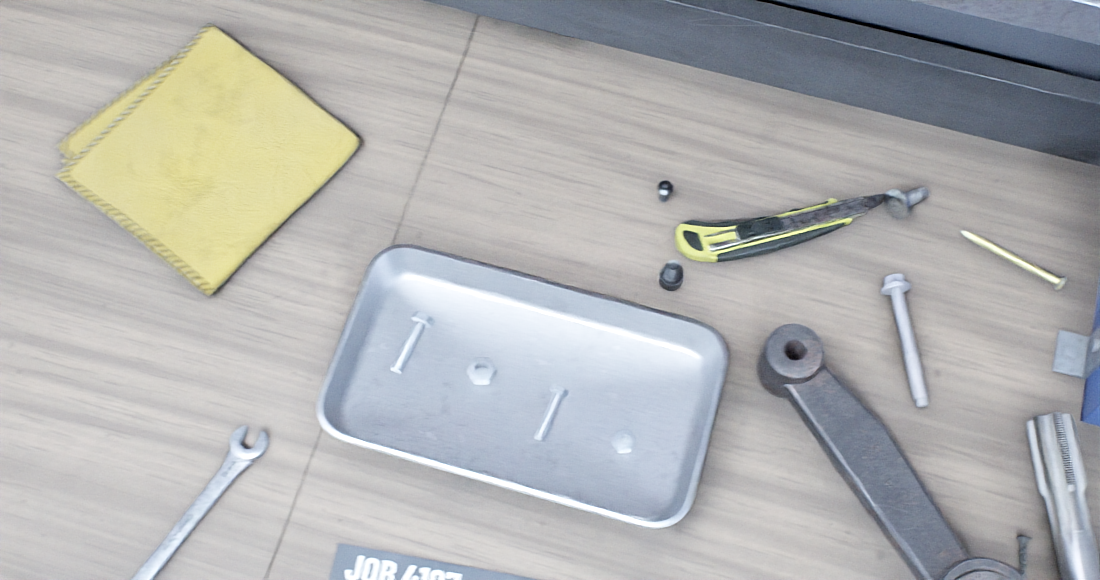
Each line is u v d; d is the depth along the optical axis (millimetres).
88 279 899
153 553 818
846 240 911
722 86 961
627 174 932
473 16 986
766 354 834
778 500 836
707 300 892
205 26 961
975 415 859
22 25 983
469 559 821
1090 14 635
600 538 826
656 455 834
